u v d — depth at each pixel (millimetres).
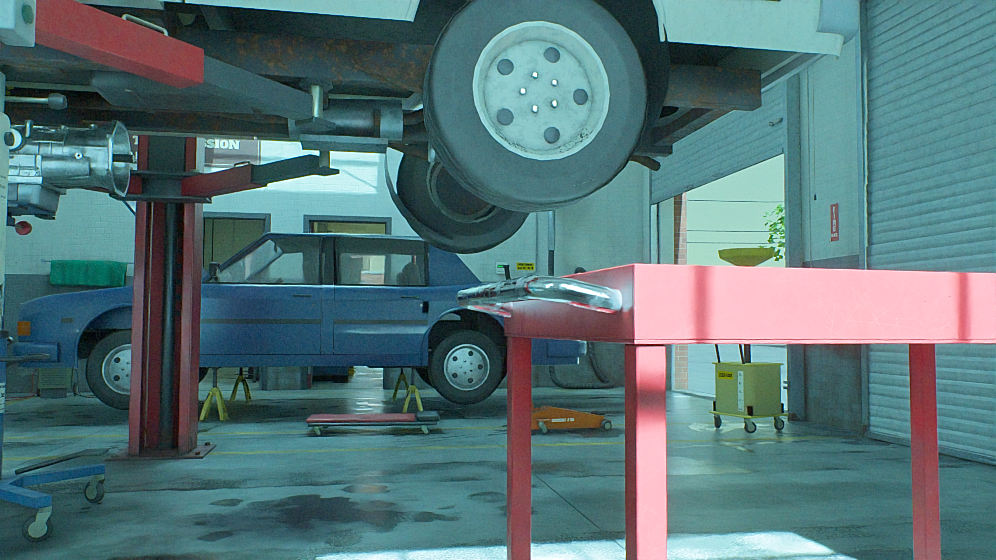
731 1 2709
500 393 8885
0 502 3395
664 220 9588
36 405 7373
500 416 6667
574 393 8930
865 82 5684
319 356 6422
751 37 2757
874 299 769
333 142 3530
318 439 5295
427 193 4185
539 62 2625
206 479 3924
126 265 8828
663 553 700
